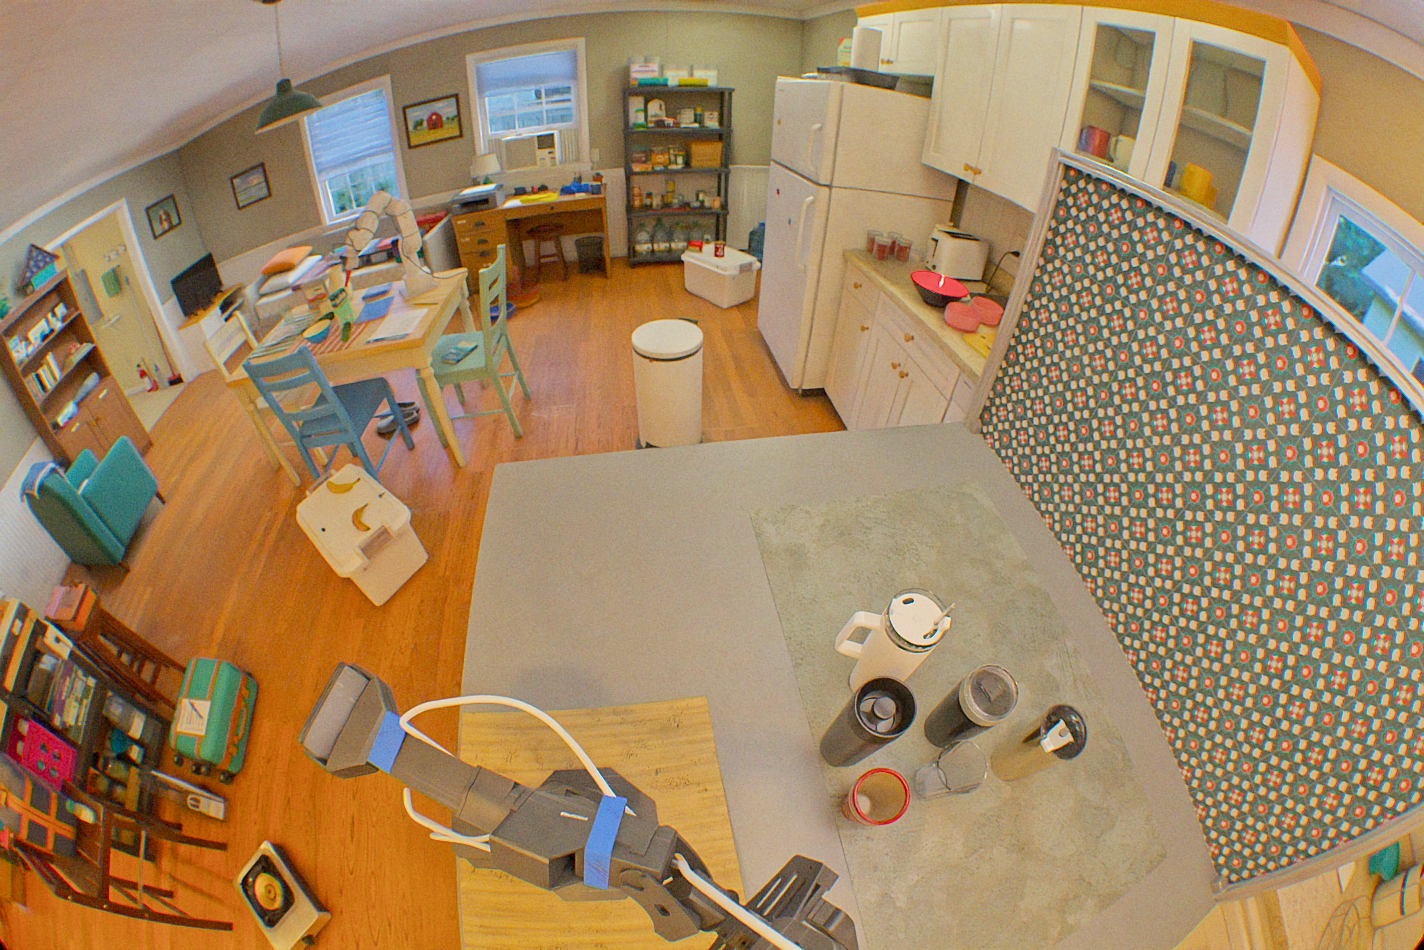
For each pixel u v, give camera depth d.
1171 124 0.632
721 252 3.418
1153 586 0.669
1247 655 0.427
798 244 2.079
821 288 2.221
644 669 0.756
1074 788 0.550
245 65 1.334
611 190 3.919
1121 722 0.622
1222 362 0.491
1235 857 0.298
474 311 3.537
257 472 2.141
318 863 0.862
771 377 2.863
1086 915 0.375
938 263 1.840
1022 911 0.415
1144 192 0.552
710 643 0.796
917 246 2.121
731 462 1.125
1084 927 0.361
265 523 1.875
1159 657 0.632
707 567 0.912
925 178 1.871
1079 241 0.768
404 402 2.540
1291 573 0.362
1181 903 0.315
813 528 0.984
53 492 0.895
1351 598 0.236
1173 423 0.617
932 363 1.583
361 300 2.047
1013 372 1.067
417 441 2.375
